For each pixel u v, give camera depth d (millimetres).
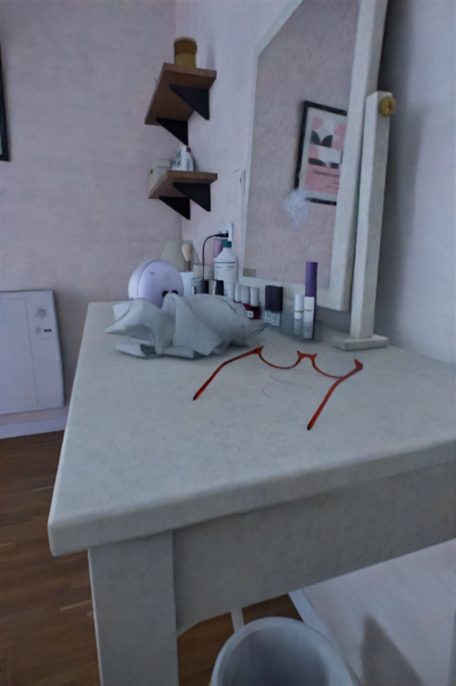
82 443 273
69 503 207
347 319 683
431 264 502
